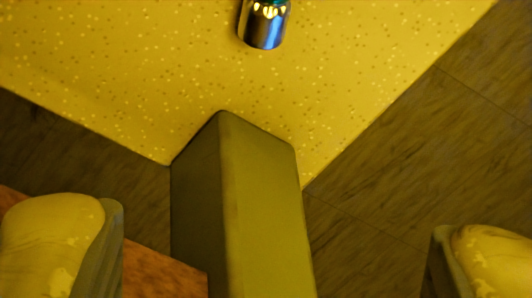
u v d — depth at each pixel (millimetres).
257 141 280
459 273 103
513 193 1547
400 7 264
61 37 261
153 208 1500
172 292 227
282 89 280
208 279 240
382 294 1694
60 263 96
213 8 259
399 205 1543
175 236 267
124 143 289
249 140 278
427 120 1424
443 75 1369
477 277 101
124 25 260
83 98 276
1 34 259
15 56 264
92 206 106
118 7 256
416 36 271
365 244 1600
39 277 94
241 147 272
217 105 282
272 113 286
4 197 212
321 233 1573
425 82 1375
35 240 100
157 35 263
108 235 104
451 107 1411
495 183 1528
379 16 265
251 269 236
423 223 1577
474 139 1459
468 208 1562
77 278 96
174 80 274
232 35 265
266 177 270
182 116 283
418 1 263
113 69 270
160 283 227
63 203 106
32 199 108
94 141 1396
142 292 221
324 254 1609
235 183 258
